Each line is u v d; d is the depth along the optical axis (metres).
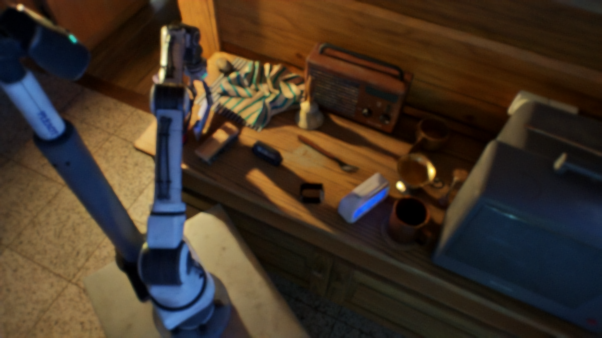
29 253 1.605
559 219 0.717
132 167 1.826
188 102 0.788
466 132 1.218
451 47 1.037
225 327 0.980
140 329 0.980
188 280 0.790
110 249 1.618
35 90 0.493
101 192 0.656
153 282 0.737
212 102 1.162
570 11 0.860
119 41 2.272
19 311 1.486
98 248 1.619
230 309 0.994
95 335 1.445
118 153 1.866
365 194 1.021
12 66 0.461
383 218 1.071
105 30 2.243
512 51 0.981
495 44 0.989
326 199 1.099
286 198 1.099
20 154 1.856
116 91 2.071
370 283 1.200
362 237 1.041
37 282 1.544
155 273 0.726
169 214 0.739
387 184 1.042
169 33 0.915
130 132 1.932
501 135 0.974
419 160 1.077
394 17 1.049
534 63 0.974
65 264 1.583
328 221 1.064
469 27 0.982
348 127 1.233
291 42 1.256
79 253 1.607
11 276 1.555
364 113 1.176
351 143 1.201
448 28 1.013
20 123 1.952
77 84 2.093
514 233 0.773
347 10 1.089
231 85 1.295
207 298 0.840
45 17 2.054
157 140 0.757
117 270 1.057
